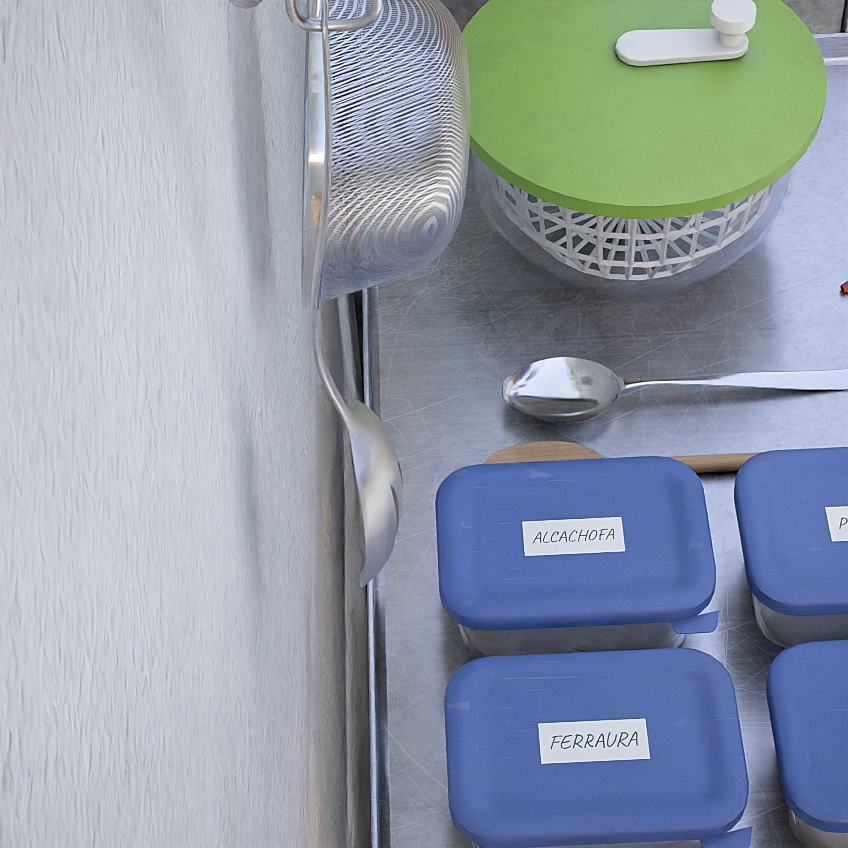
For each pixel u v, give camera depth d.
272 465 0.984
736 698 1.166
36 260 0.420
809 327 1.349
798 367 1.327
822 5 1.672
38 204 0.425
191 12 0.728
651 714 1.079
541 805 1.046
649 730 1.072
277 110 1.132
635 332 1.352
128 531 0.525
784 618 1.200
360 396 2.150
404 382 1.331
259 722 0.856
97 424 0.485
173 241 0.646
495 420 1.307
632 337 1.349
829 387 1.311
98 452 0.485
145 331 0.574
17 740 0.380
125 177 0.550
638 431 1.297
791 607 1.122
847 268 1.383
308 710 1.150
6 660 0.374
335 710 1.415
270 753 0.900
